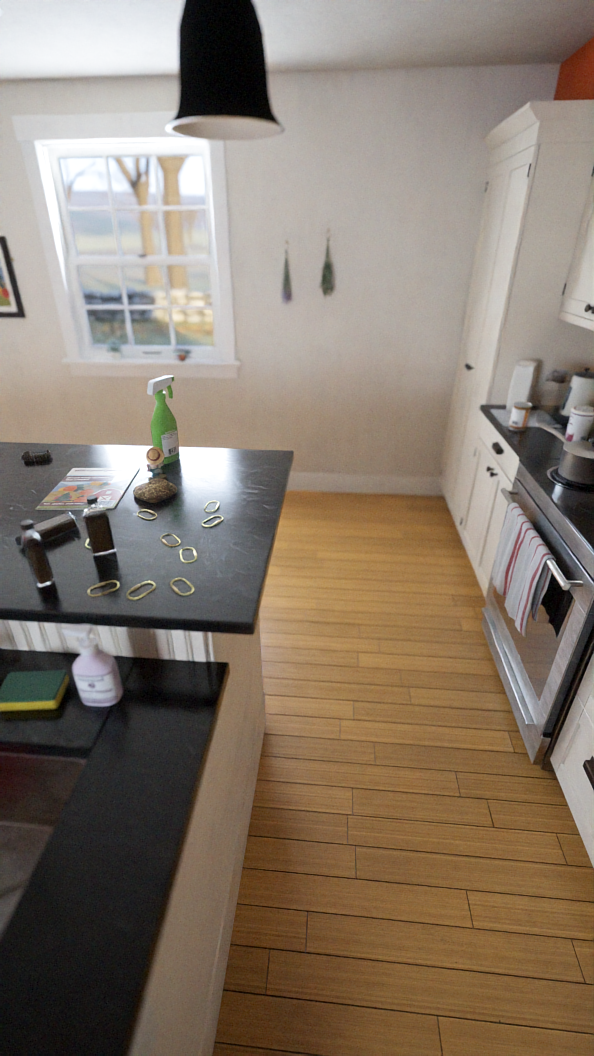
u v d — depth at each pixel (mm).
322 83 2633
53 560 1117
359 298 3132
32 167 2926
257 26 688
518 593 1749
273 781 1763
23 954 603
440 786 1742
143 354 3475
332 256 3030
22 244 3153
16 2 1852
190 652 1009
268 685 2142
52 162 2991
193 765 820
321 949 1342
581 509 1597
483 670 2212
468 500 2869
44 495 1406
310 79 2630
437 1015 1228
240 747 1407
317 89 2647
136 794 777
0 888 870
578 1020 1218
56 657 1035
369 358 3307
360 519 3421
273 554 3042
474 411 2862
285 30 2107
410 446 3585
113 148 2929
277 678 2177
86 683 893
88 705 927
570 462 1734
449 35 2166
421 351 3256
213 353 3428
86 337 3452
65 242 3198
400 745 1885
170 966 803
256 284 3146
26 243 3149
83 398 3628
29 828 960
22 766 887
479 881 1483
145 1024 677
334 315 3195
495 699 2072
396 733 1931
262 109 718
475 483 2782
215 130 823
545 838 1589
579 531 1477
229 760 1246
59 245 3141
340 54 2380
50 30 2097
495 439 2435
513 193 2357
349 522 3385
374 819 1643
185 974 901
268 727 1957
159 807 759
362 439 3591
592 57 2184
